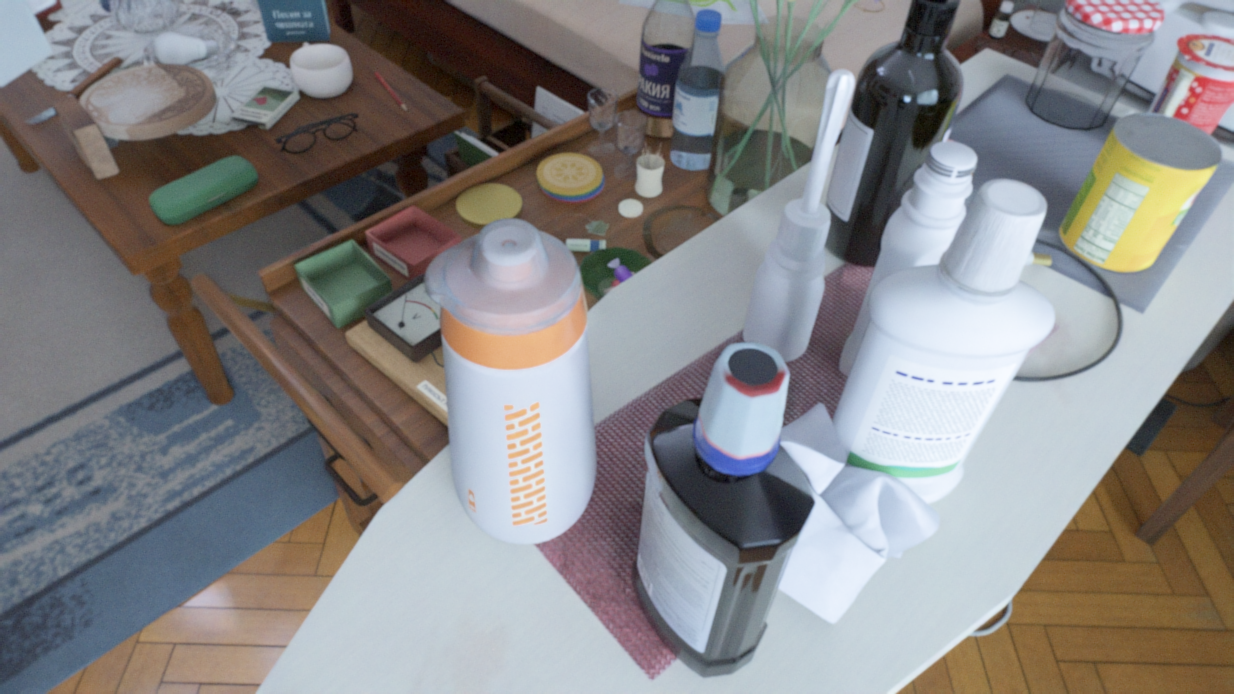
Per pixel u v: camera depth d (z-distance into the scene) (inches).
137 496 57.69
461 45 80.99
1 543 54.90
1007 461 21.50
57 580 53.28
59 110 50.47
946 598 18.82
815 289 21.82
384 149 55.58
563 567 18.97
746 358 12.47
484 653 17.58
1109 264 26.63
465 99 94.93
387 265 40.28
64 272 72.72
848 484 18.71
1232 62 27.69
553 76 72.79
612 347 23.75
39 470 58.85
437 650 17.59
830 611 17.87
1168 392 68.14
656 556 16.03
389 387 35.14
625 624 18.10
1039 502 20.68
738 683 17.34
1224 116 33.03
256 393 64.30
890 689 17.37
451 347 14.93
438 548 19.22
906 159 23.18
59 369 65.22
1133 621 54.31
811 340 24.19
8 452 59.78
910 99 21.98
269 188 51.76
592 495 20.31
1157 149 24.51
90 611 51.96
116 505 57.15
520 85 77.11
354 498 38.42
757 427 12.53
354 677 17.14
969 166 18.52
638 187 44.73
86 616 51.74
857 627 18.27
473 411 15.73
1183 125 25.52
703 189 45.49
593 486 19.19
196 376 61.03
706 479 13.71
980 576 19.23
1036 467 21.40
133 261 47.30
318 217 79.13
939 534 19.95
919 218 19.45
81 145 49.77
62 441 60.60
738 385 12.10
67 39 63.37
